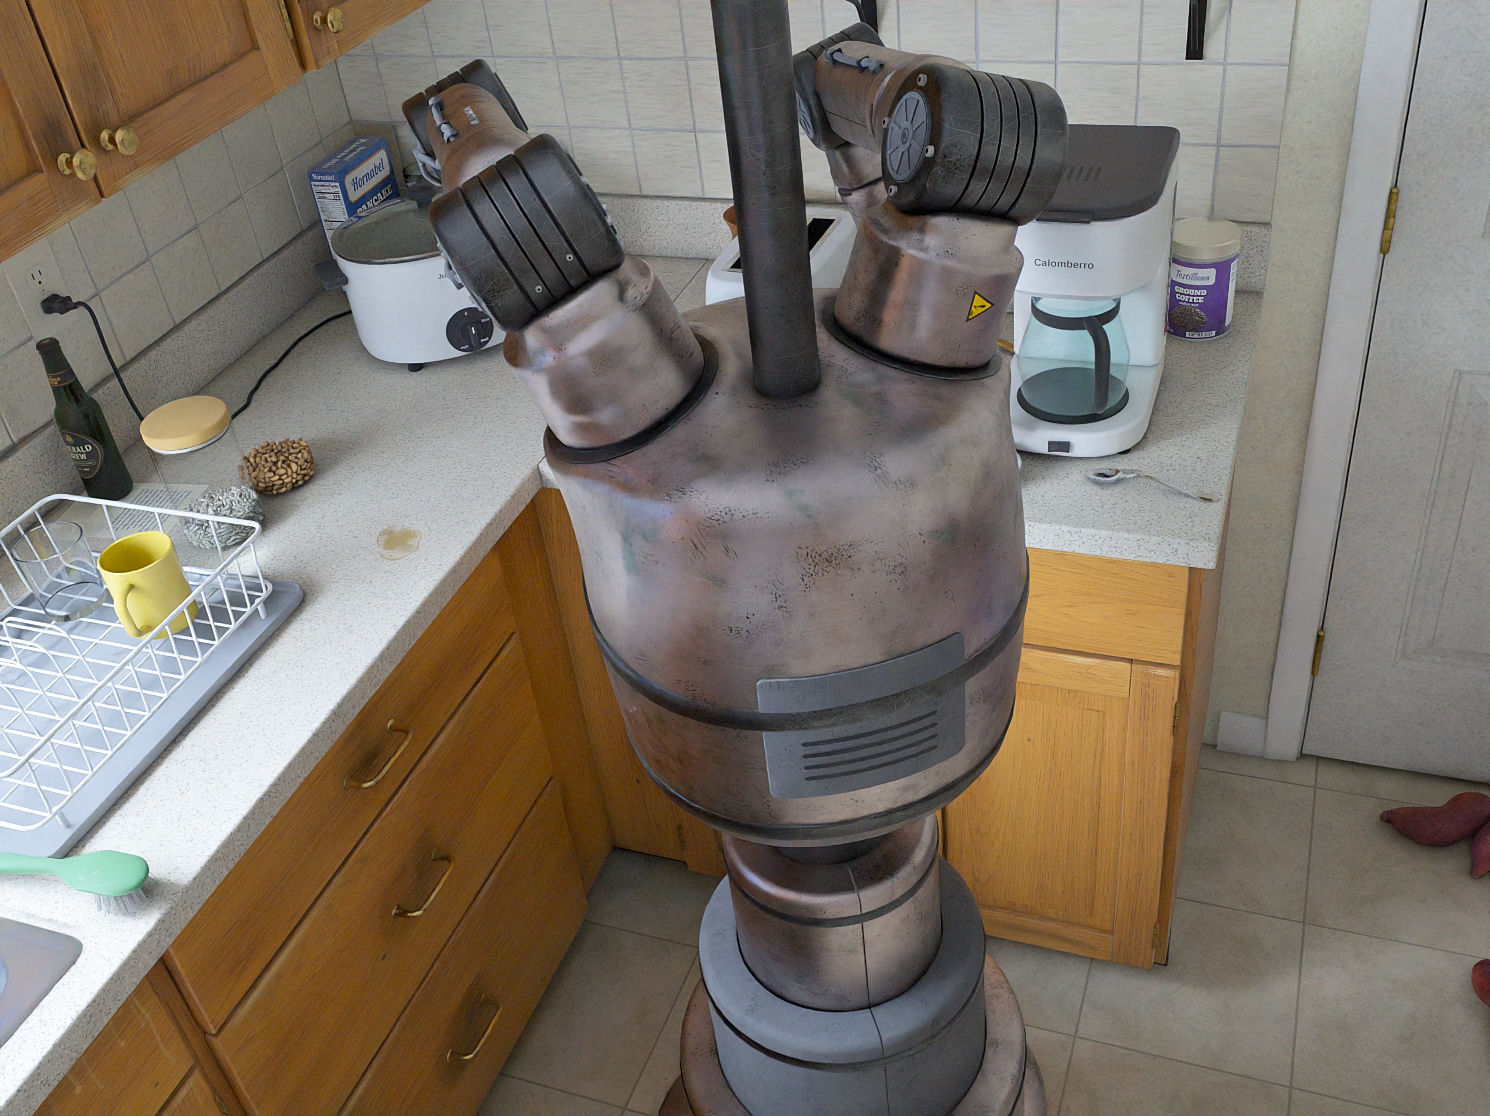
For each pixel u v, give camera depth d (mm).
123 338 2056
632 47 2210
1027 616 1824
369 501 1892
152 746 1541
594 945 2417
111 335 2034
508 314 1049
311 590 1746
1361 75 1871
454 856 1913
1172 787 1936
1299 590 2360
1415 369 2088
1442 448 2149
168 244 2117
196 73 1676
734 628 1067
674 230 2361
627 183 2355
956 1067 1529
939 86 1058
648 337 1084
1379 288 2041
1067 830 2026
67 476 1976
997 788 2025
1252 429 2234
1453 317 2026
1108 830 2004
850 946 1408
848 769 1143
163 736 1534
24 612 1767
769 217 1030
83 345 1990
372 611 1698
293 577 1772
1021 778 1997
